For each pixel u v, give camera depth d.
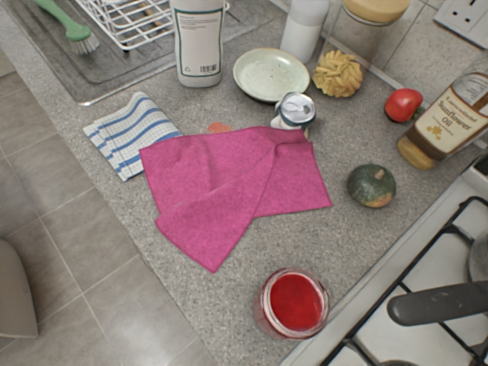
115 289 1.227
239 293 0.389
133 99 0.513
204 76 0.545
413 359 0.394
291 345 0.363
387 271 0.451
